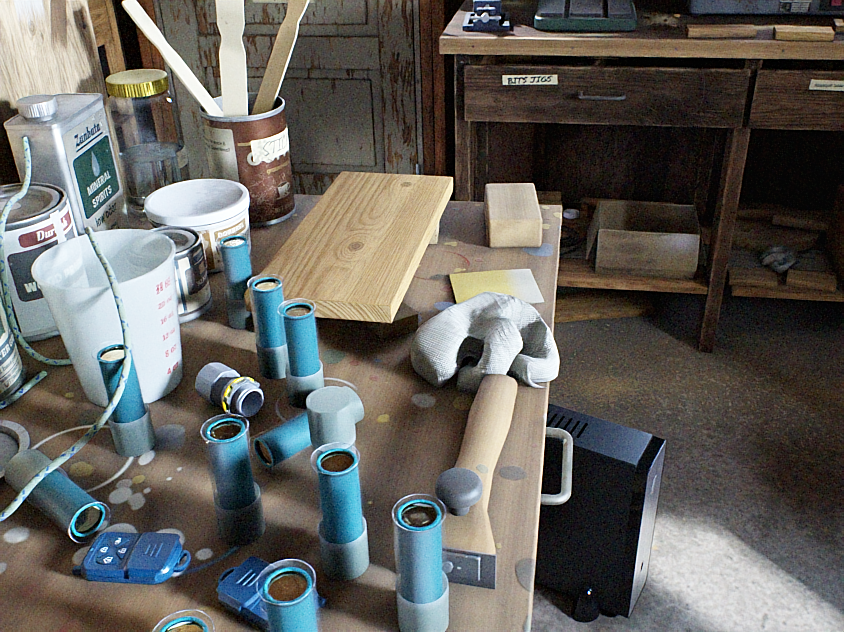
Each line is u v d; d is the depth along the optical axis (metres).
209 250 0.933
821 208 2.779
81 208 0.920
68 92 1.035
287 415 0.720
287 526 0.606
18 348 0.823
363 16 2.632
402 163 2.847
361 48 2.676
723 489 1.866
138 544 0.576
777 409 2.110
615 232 2.255
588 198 2.655
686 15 2.144
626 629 1.552
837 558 1.686
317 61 2.720
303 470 0.658
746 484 1.878
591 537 1.498
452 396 0.737
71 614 0.543
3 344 0.734
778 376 2.232
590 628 1.555
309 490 0.638
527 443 0.680
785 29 1.895
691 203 2.648
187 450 0.682
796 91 1.939
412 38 2.634
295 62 2.734
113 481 0.652
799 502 1.825
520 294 0.888
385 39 2.650
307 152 2.891
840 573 1.653
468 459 0.624
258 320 0.745
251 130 0.997
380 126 2.808
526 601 0.543
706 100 1.981
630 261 2.268
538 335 0.775
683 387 2.200
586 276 2.314
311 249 0.864
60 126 0.873
